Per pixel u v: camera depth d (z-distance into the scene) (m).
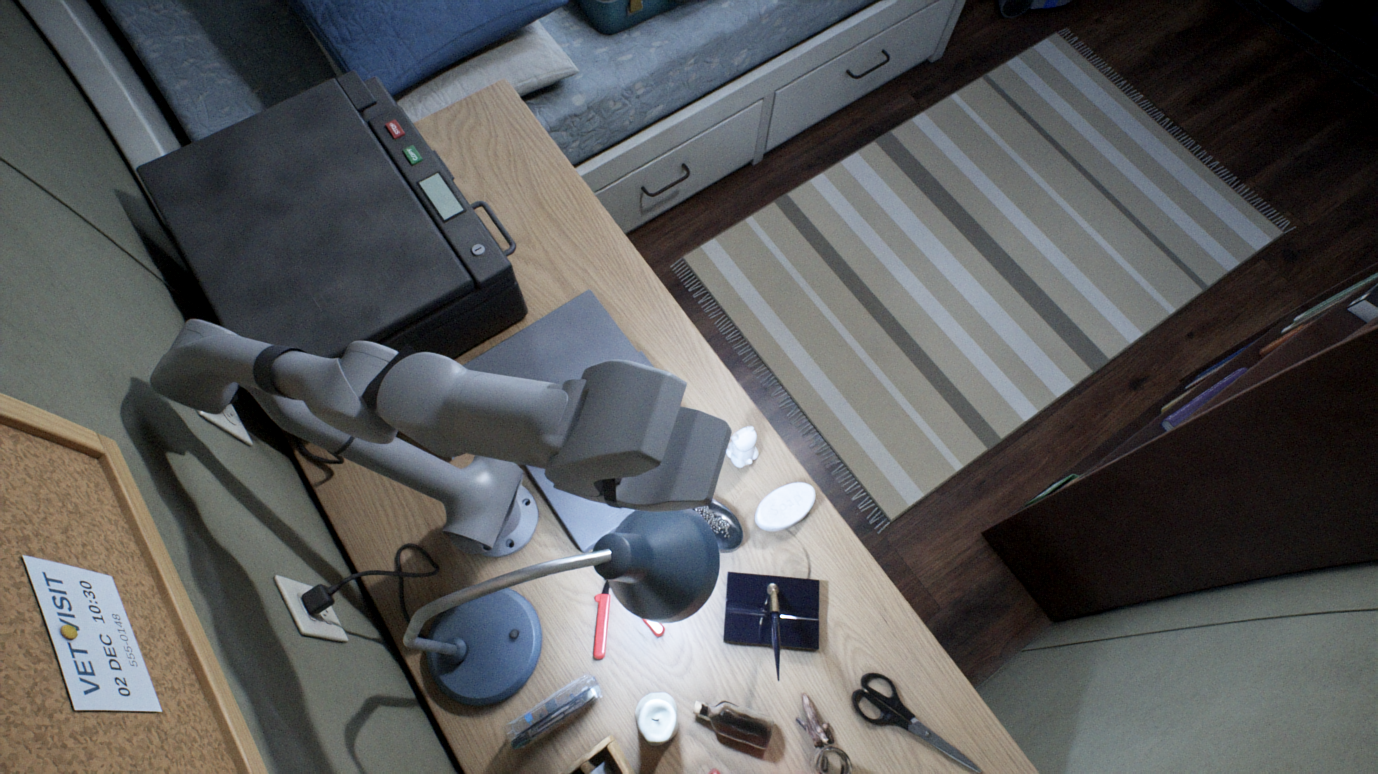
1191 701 0.966
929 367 1.994
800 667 1.016
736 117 1.956
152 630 0.515
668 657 1.015
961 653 1.747
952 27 2.266
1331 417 0.931
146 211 1.197
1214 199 2.208
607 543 0.694
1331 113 2.330
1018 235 2.147
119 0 1.667
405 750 0.849
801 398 1.952
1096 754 1.009
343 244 1.039
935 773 0.976
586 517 1.050
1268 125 2.314
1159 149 2.267
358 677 0.847
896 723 0.987
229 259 1.026
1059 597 1.697
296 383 0.640
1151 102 2.337
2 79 1.014
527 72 1.536
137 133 1.272
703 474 0.528
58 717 0.404
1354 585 0.983
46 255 0.758
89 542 0.510
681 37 1.686
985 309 2.060
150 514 0.589
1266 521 1.096
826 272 2.088
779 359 1.990
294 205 1.059
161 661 0.504
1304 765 0.728
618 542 0.692
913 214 2.163
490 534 0.948
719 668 1.012
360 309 1.005
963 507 1.868
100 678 0.442
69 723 0.408
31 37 1.285
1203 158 2.267
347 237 1.043
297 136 1.100
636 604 0.756
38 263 0.731
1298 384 0.941
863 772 0.974
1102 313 2.065
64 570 0.470
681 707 0.994
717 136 1.973
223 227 1.043
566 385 0.553
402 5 1.375
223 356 0.655
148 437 0.710
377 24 1.369
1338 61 2.397
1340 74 2.380
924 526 1.848
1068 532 1.528
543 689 0.997
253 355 0.651
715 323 2.027
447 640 0.984
